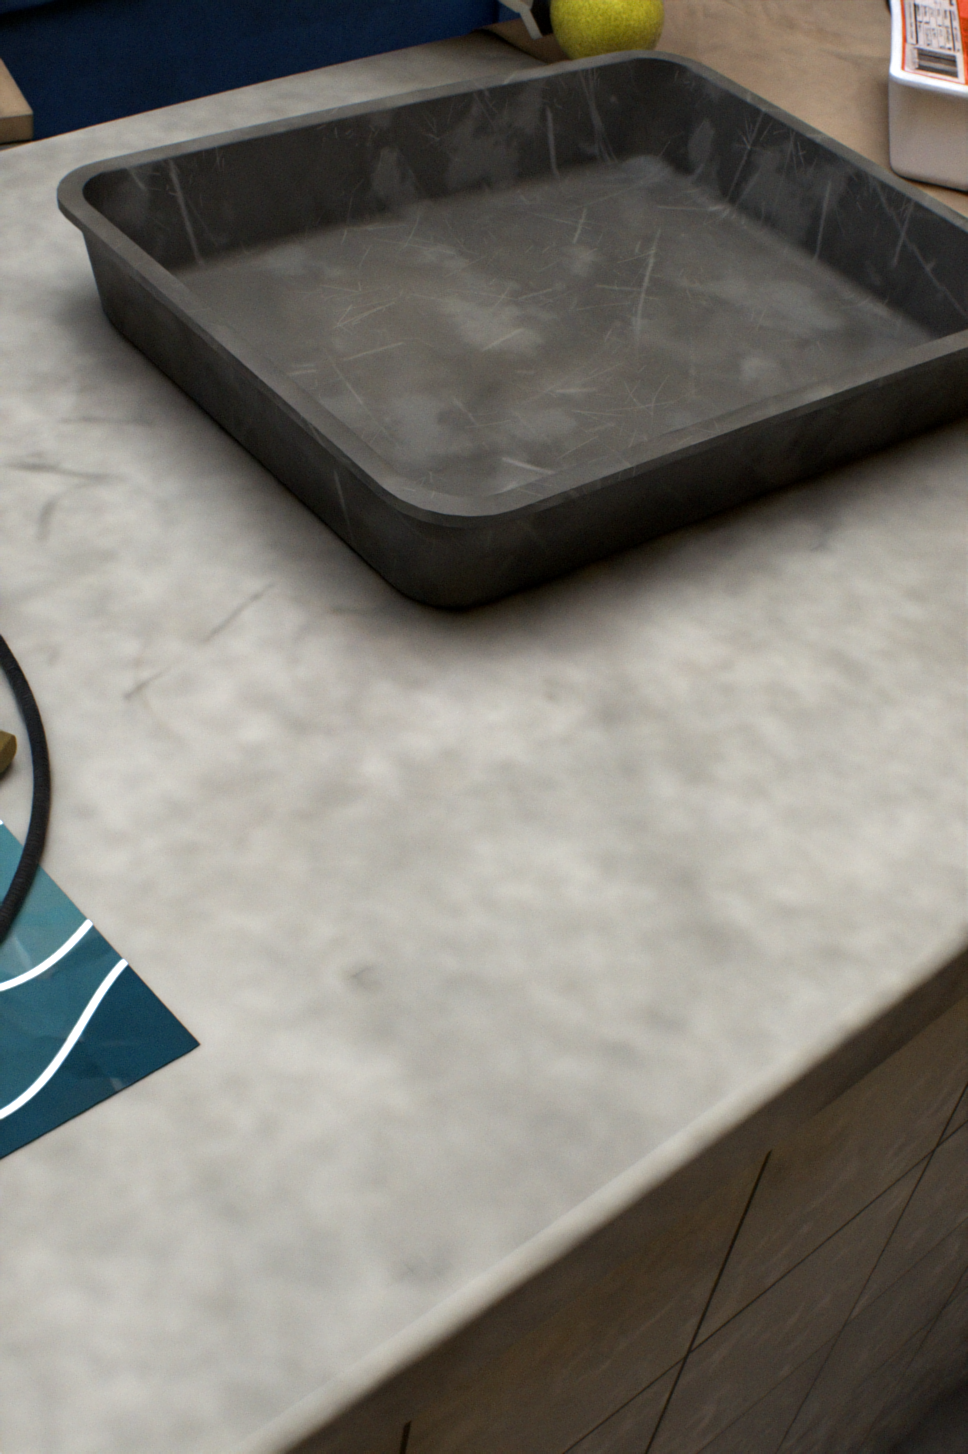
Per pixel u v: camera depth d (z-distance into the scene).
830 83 0.896
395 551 0.541
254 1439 0.361
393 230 0.720
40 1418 0.357
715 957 0.469
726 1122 0.434
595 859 0.489
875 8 0.988
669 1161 0.424
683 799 0.510
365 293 0.681
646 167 0.785
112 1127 0.411
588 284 0.705
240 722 0.512
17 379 0.623
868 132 0.855
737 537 0.602
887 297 0.715
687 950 0.470
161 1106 0.417
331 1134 0.417
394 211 0.723
